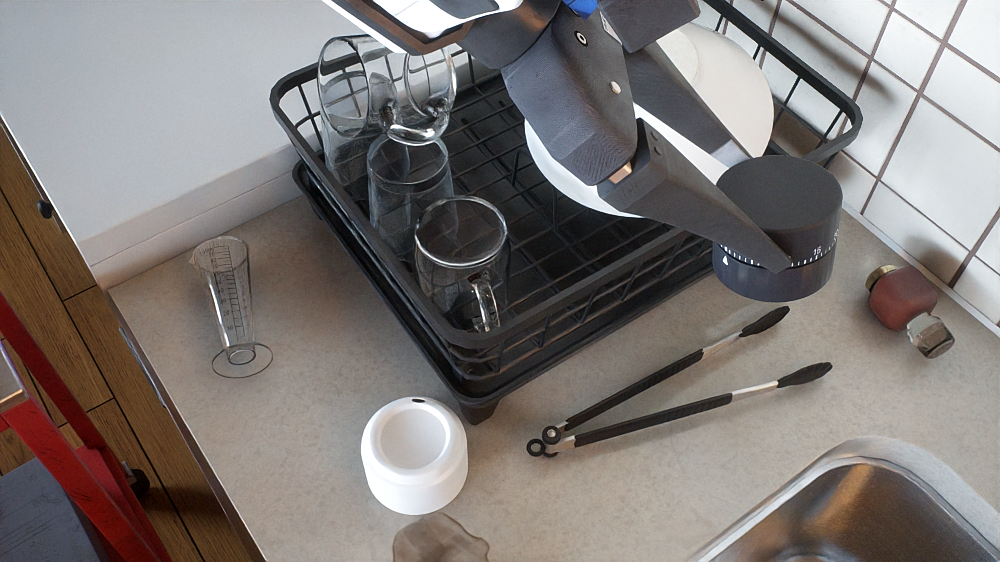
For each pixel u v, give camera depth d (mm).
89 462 1499
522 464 804
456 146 960
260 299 901
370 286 912
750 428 828
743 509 783
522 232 895
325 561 753
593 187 793
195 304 897
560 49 387
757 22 962
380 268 836
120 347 1884
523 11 388
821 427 829
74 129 930
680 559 758
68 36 1012
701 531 772
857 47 873
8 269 1993
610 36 432
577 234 895
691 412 821
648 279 865
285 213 965
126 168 901
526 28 392
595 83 389
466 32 377
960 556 841
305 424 824
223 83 972
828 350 877
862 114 904
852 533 955
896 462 849
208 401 836
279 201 968
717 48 802
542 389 848
